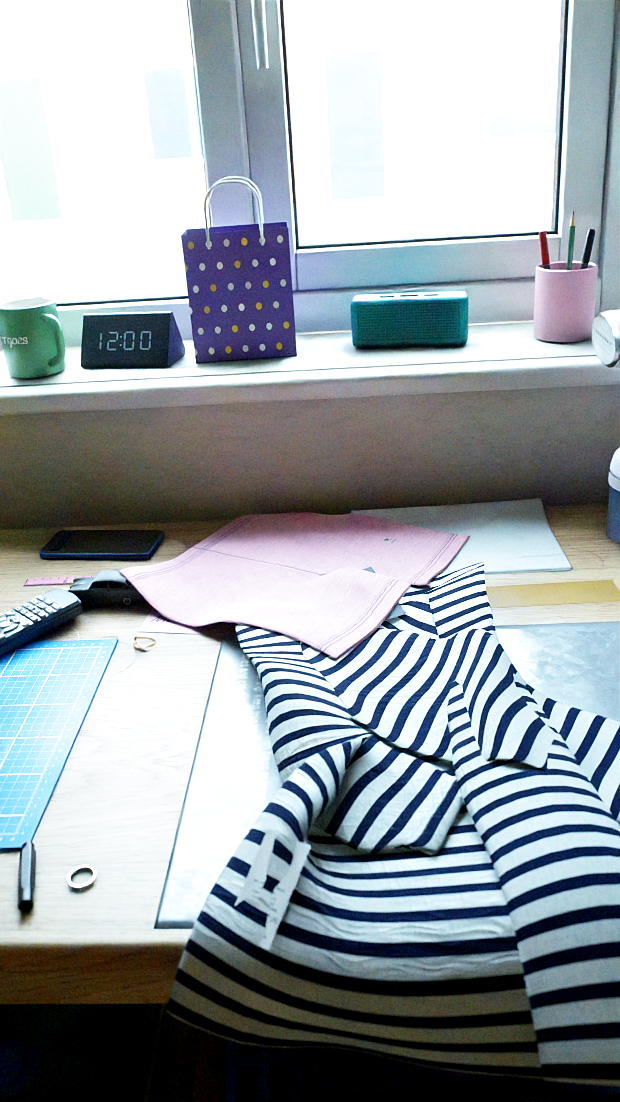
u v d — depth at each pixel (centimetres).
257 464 123.2
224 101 122.9
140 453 123.2
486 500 124.2
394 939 57.7
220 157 126.0
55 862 66.8
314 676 80.3
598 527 112.7
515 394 117.6
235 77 121.6
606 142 124.5
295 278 134.1
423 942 57.3
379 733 75.8
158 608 99.1
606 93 121.7
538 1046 54.1
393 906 59.6
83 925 61.3
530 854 60.3
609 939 54.9
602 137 124.1
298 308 134.8
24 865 65.2
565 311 118.9
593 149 124.8
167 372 120.5
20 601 104.7
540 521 114.1
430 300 120.7
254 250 117.6
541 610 95.3
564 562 104.6
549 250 130.9
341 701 78.1
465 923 58.0
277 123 125.0
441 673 82.7
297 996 56.4
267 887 59.7
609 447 120.2
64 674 89.4
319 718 73.4
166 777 74.8
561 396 117.5
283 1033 57.8
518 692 77.2
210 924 59.1
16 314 117.7
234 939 58.1
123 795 73.1
